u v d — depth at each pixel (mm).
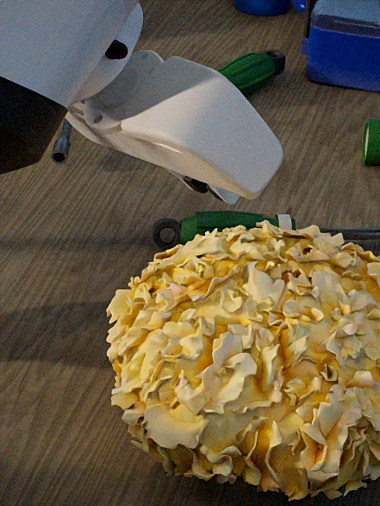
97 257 829
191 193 908
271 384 585
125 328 654
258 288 618
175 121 657
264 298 616
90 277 808
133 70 723
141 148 750
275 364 592
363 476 615
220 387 592
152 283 666
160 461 627
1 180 914
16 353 736
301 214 888
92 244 843
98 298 788
